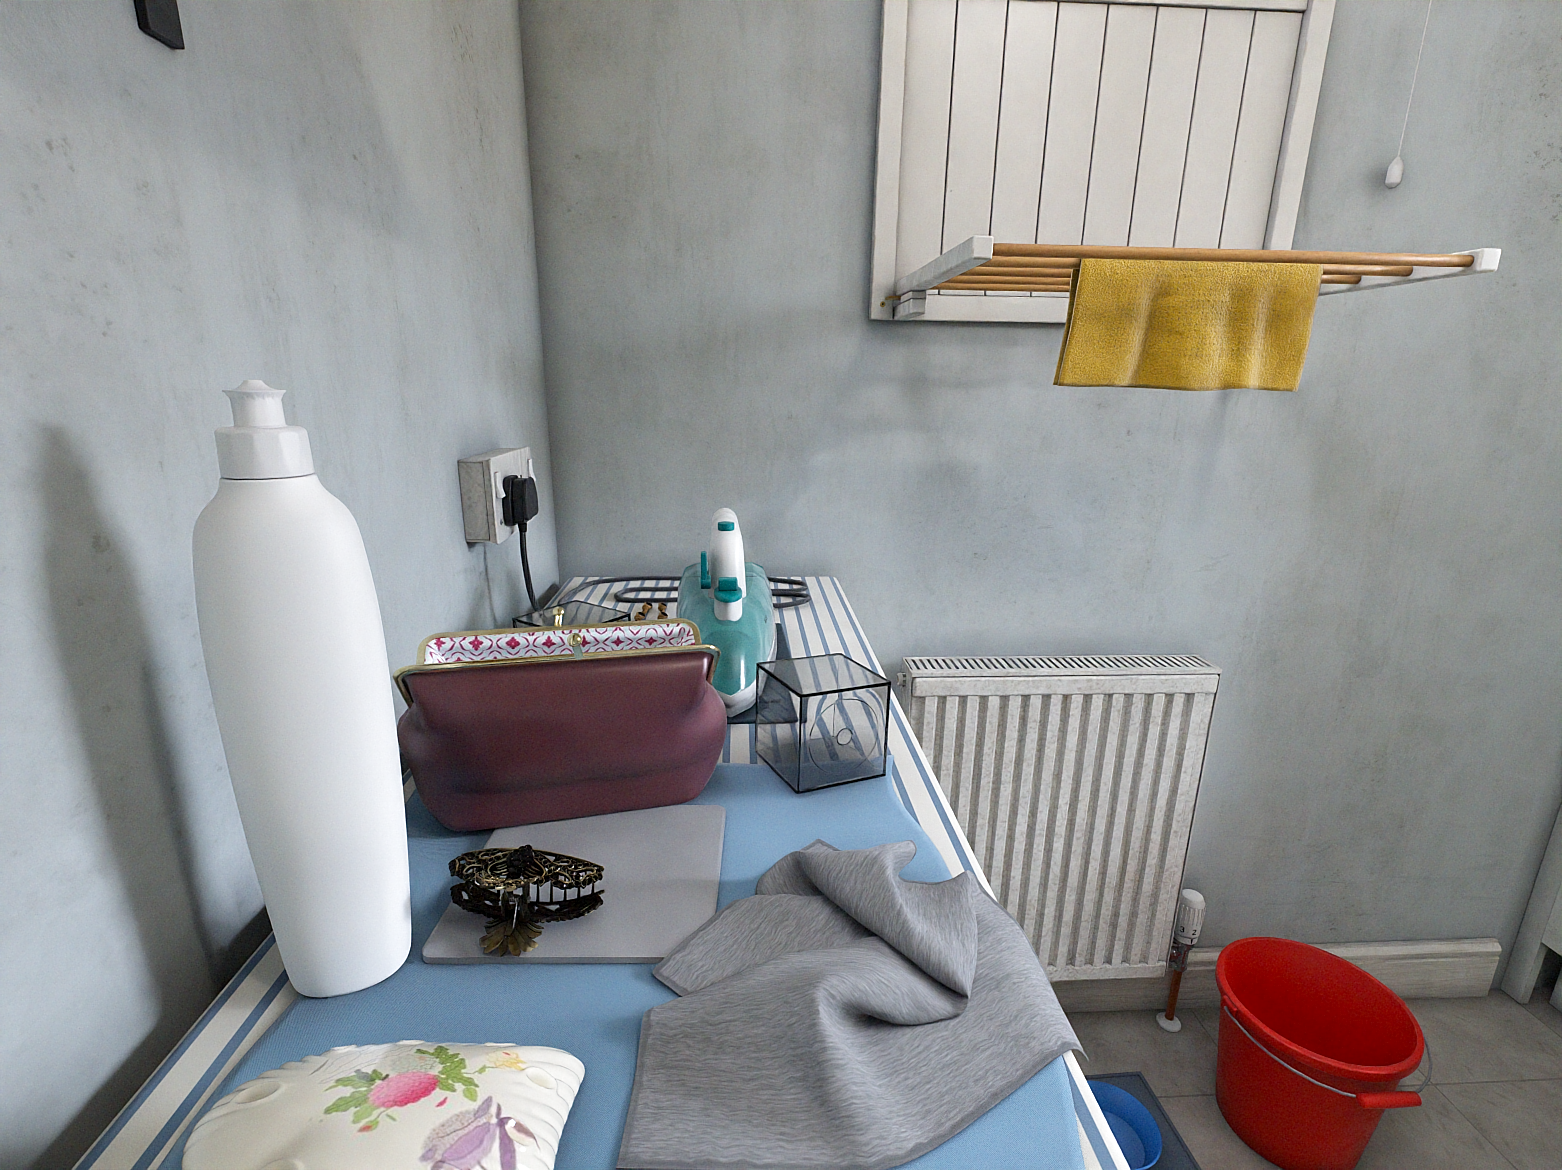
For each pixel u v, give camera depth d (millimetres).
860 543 1197
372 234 583
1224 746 1339
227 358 416
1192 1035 1411
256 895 440
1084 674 1184
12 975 292
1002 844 1259
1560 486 1242
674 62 1002
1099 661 1225
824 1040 319
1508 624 1306
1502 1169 1177
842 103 1027
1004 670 1179
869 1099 308
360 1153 232
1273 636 1285
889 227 1053
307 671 319
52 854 309
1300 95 1038
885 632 1241
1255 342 830
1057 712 1198
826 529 1188
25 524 298
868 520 1188
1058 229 1081
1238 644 1285
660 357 1103
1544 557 1275
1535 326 1167
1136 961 1342
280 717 320
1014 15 1005
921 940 376
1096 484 1194
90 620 328
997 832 1252
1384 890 1446
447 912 421
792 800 545
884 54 995
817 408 1136
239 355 426
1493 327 1164
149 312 361
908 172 1049
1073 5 1005
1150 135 1054
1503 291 1150
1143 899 1306
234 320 422
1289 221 1082
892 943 383
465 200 782
